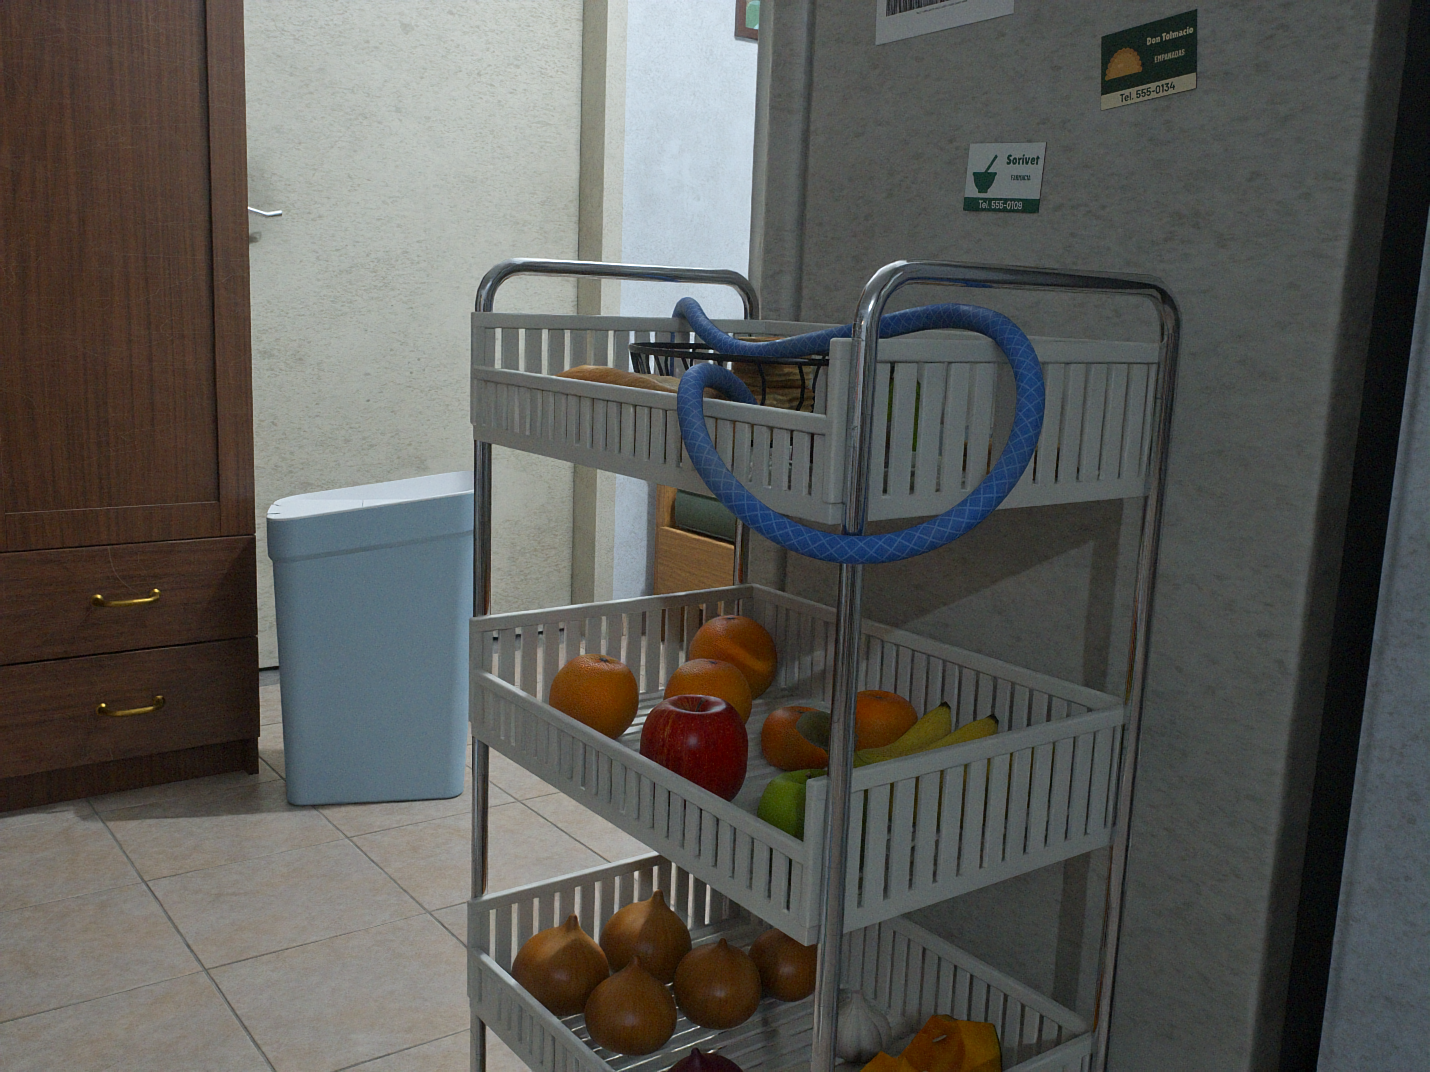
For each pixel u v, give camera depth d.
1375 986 0.750
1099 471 0.876
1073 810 0.855
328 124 2.919
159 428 2.197
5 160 2.002
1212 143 0.859
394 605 2.224
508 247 3.225
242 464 2.280
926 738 0.929
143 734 2.256
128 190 2.110
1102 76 0.921
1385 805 0.738
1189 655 0.901
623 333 1.070
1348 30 0.782
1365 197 0.795
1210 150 0.860
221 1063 1.516
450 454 3.224
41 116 2.020
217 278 2.205
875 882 0.753
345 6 2.899
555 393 0.903
